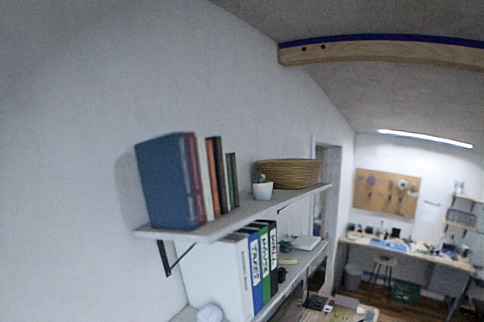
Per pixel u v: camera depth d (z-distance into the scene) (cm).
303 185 101.1
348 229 331.2
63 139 35.3
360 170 287.9
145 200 56.2
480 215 239.9
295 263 119.1
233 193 68.4
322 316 195.0
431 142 221.8
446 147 215.7
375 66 91.5
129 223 60.5
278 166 94.1
